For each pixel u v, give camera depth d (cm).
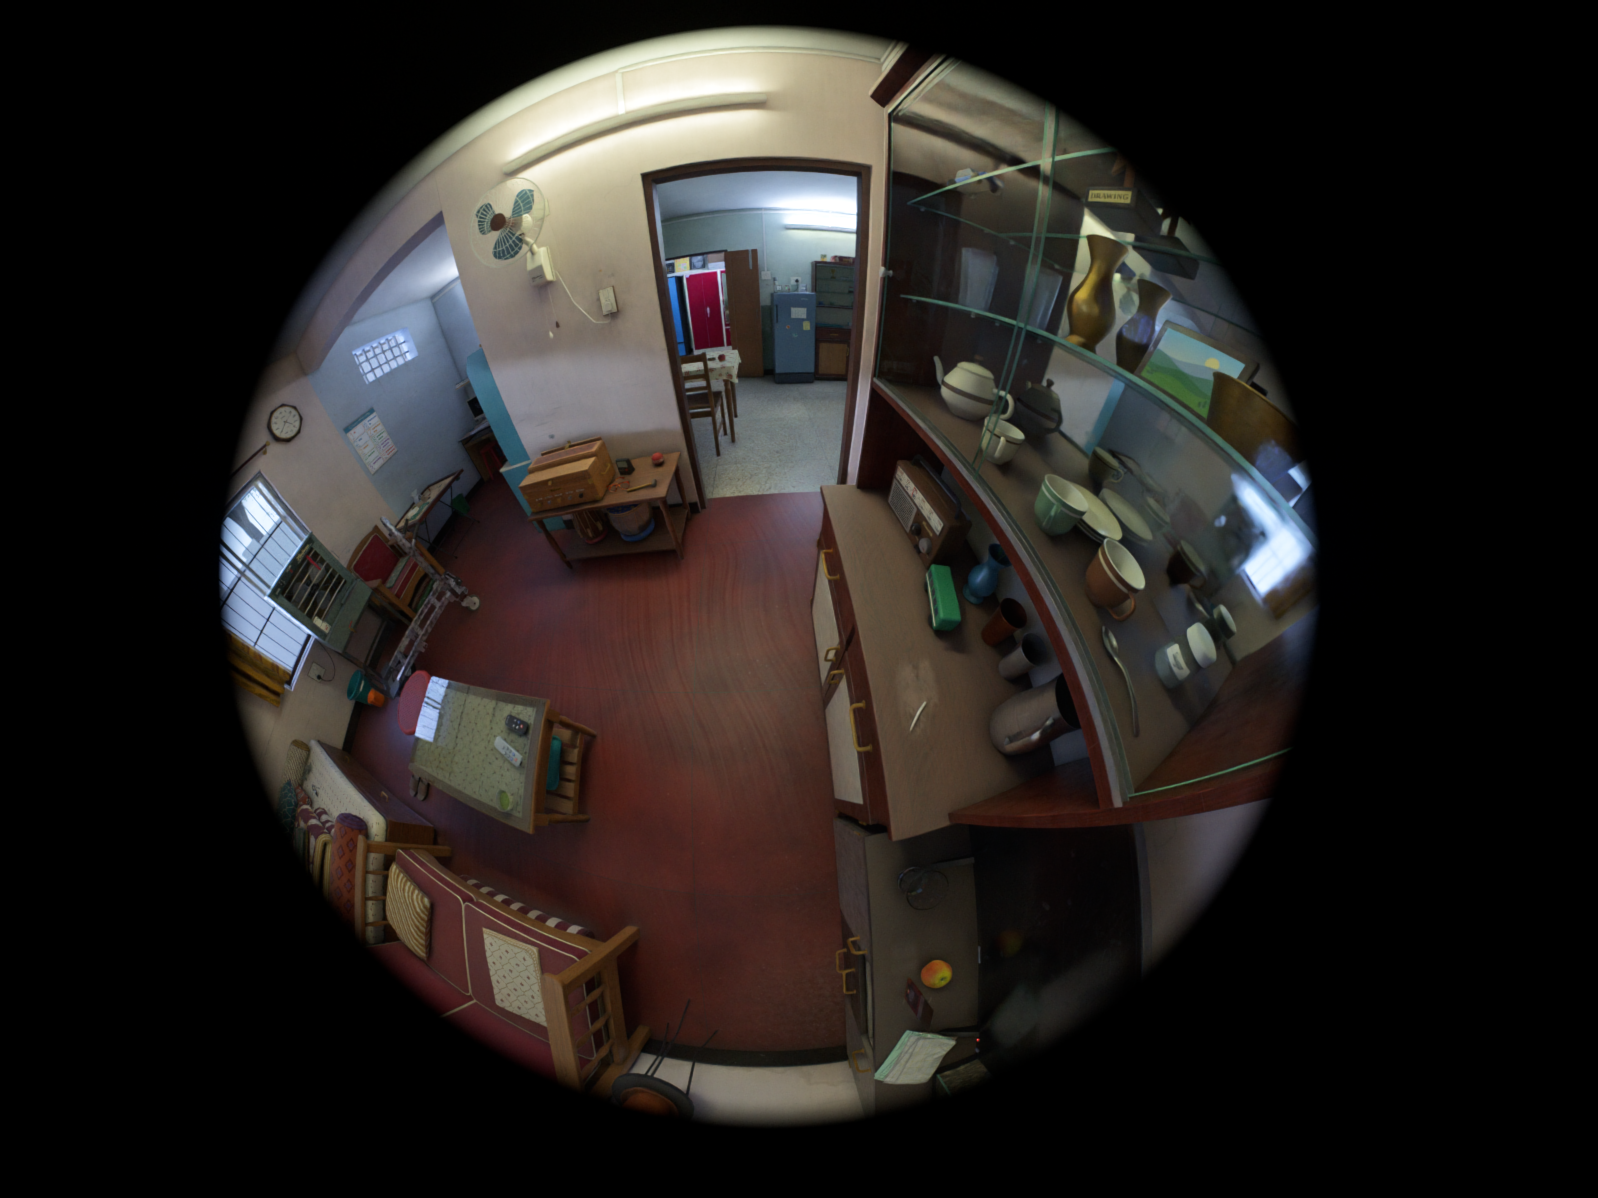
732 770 110.7
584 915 61.6
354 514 102.4
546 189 37.2
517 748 73.5
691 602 163.1
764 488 222.2
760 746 117.1
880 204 62.3
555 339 102.1
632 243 73.5
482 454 258.5
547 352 106.3
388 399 113.3
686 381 213.0
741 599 163.3
